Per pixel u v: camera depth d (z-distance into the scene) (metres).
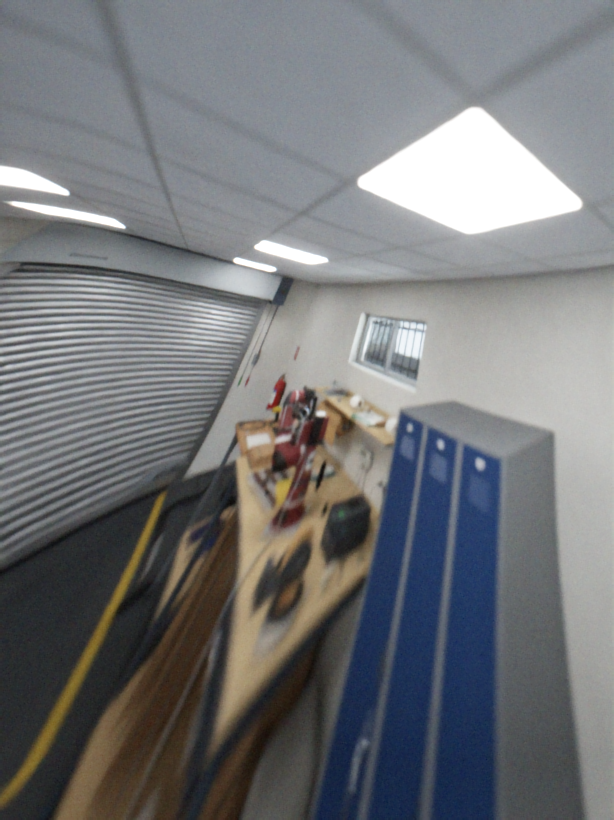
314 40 0.401
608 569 0.862
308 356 3.520
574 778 0.765
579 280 1.640
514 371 1.585
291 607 1.051
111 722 1.412
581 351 1.402
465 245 1.338
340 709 0.892
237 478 1.704
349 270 2.553
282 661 0.997
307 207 1.058
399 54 0.417
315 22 0.375
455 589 0.809
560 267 1.649
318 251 1.875
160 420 2.633
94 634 1.752
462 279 2.317
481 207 0.906
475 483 0.964
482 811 0.639
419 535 0.971
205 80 0.484
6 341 2.257
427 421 1.284
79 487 2.286
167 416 2.670
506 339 1.748
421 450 1.203
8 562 2.119
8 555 2.120
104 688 1.594
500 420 1.389
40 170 1.063
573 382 1.336
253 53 0.425
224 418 3.018
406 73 0.448
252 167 0.799
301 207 1.074
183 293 3.182
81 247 2.516
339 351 3.044
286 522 1.377
